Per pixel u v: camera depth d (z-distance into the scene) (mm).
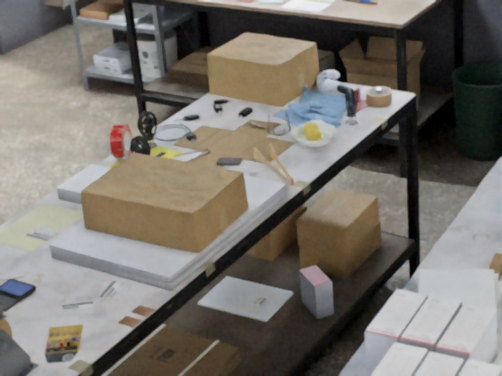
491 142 6218
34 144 6994
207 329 4643
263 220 3983
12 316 3563
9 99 7694
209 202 3729
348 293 4796
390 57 6465
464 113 6194
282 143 4531
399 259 5041
